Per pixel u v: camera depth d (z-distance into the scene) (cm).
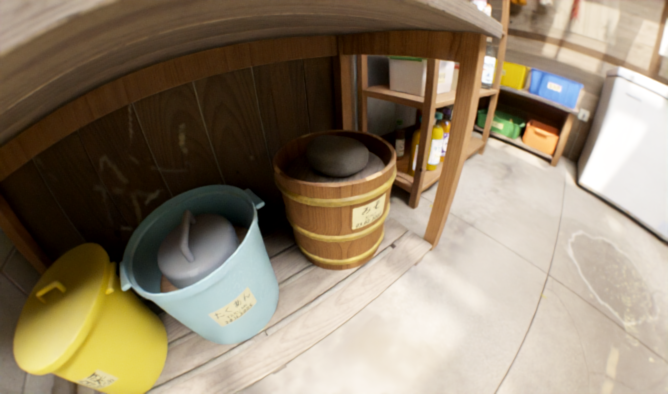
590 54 79.2
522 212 85.8
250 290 43.3
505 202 92.8
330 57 77.1
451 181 57.4
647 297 30.9
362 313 58.8
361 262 67.3
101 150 42.6
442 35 41.9
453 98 75.4
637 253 47.9
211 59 49.0
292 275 66.9
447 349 47.1
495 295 57.0
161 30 15.2
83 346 19.8
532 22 106.3
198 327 39.0
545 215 82.1
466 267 67.4
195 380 38.7
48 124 25.4
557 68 108.5
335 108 90.4
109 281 30.7
